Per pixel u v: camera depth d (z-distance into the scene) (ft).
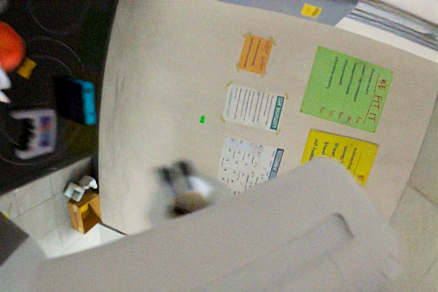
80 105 1.422
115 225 6.122
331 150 5.127
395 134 4.955
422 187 4.482
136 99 5.314
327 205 0.370
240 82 5.045
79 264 0.243
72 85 1.372
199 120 5.269
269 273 0.282
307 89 4.951
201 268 0.275
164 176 0.435
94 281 0.230
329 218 0.357
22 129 1.032
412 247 4.064
